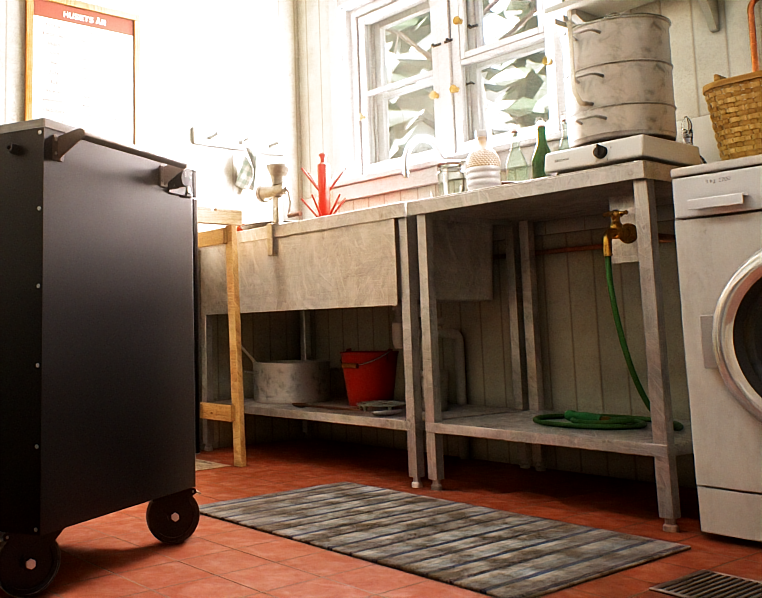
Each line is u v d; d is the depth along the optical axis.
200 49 3.834
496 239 3.187
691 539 1.973
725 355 1.908
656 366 2.084
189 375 2.046
